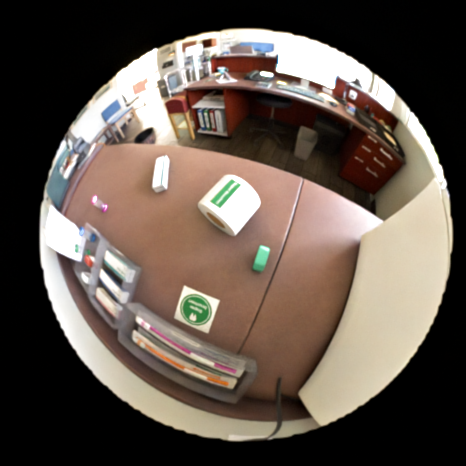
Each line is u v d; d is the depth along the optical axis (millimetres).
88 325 150
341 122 1195
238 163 357
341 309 260
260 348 243
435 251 60
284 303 269
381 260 194
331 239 303
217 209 234
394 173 859
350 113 746
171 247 299
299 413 121
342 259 291
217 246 300
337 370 151
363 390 53
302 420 90
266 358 236
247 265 290
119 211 325
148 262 289
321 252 296
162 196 333
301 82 845
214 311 264
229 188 243
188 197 330
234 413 125
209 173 348
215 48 1833
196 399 144
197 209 322
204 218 316
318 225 312
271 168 352
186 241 302
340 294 270
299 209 322
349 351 160
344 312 245
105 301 230
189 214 319
